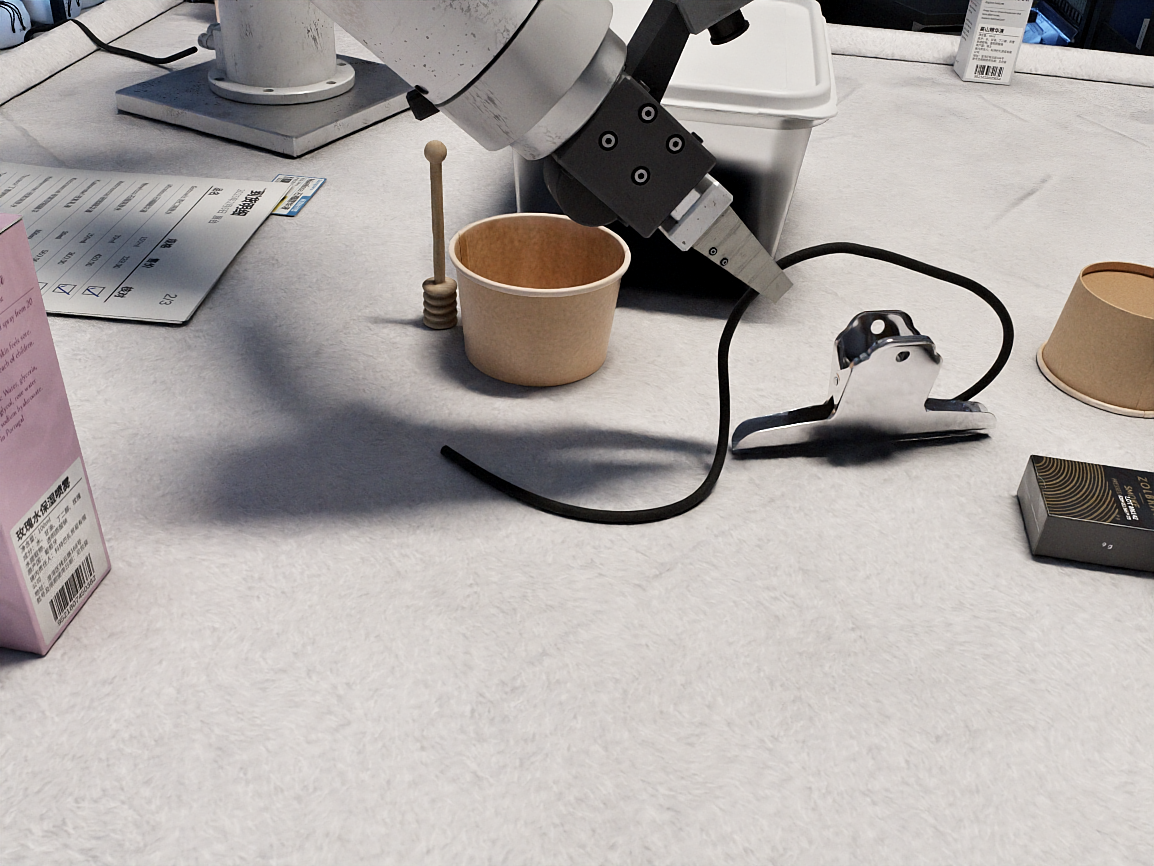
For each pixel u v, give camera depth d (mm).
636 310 653
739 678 412
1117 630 445
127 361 575
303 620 424
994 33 1084
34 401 372
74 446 401
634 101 404
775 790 370
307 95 879
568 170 413
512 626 429
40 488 383
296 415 542
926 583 463
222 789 357
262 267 674
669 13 407
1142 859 352
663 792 367
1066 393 601
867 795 370
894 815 363
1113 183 889
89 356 577
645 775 373
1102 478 492
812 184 843
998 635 439
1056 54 1160
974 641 435
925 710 403
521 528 479
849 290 692
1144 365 572
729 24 420
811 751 384
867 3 2317
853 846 352
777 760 381
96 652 404
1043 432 566
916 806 366
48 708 381
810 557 473
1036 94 1094
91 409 536
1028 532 491
